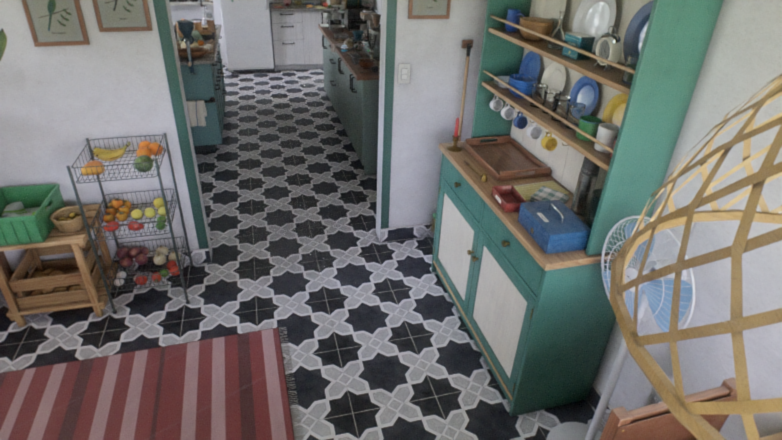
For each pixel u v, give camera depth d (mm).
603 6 1989
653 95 1594
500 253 2237
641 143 1681
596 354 2227
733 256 281
